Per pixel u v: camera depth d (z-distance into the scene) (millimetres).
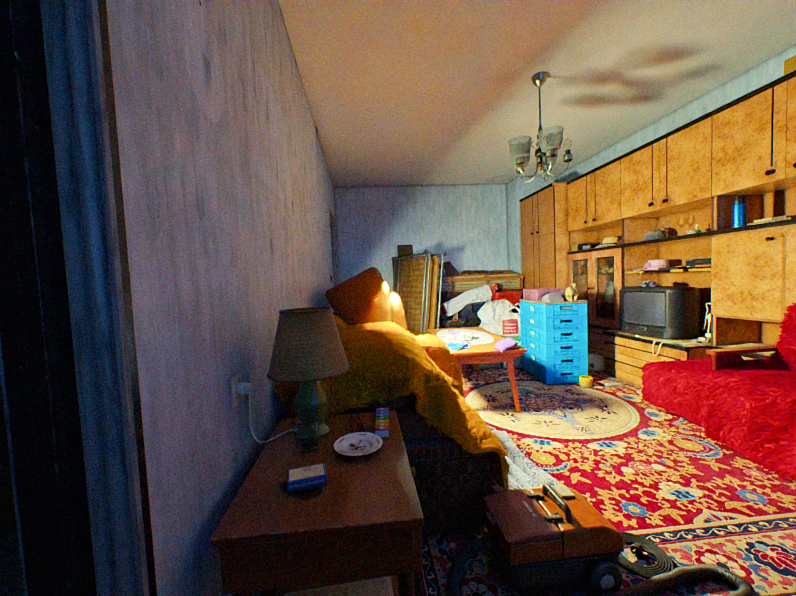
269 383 1297
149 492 566
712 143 2539
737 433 1845
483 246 5600
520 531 1109
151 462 575
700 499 1542
